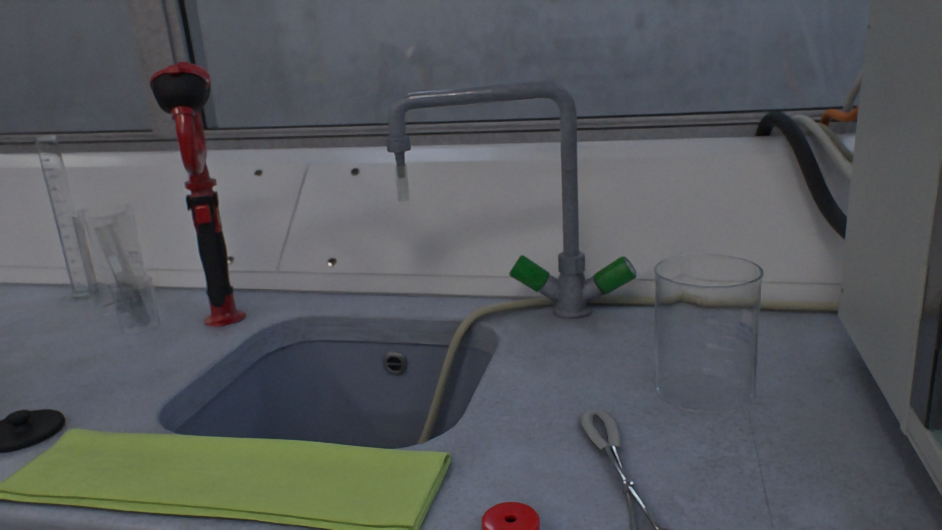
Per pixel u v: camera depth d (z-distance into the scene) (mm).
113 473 688
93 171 1381
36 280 1280
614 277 963
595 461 667
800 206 1043
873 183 721
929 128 575
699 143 1132
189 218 1275
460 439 716
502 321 992
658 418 731
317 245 1189
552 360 869
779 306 964
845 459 649
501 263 1100
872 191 724
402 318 1032
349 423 1106
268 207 1250
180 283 1212
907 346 615
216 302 996
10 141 1564
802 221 1031
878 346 695
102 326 1071
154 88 906
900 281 635
